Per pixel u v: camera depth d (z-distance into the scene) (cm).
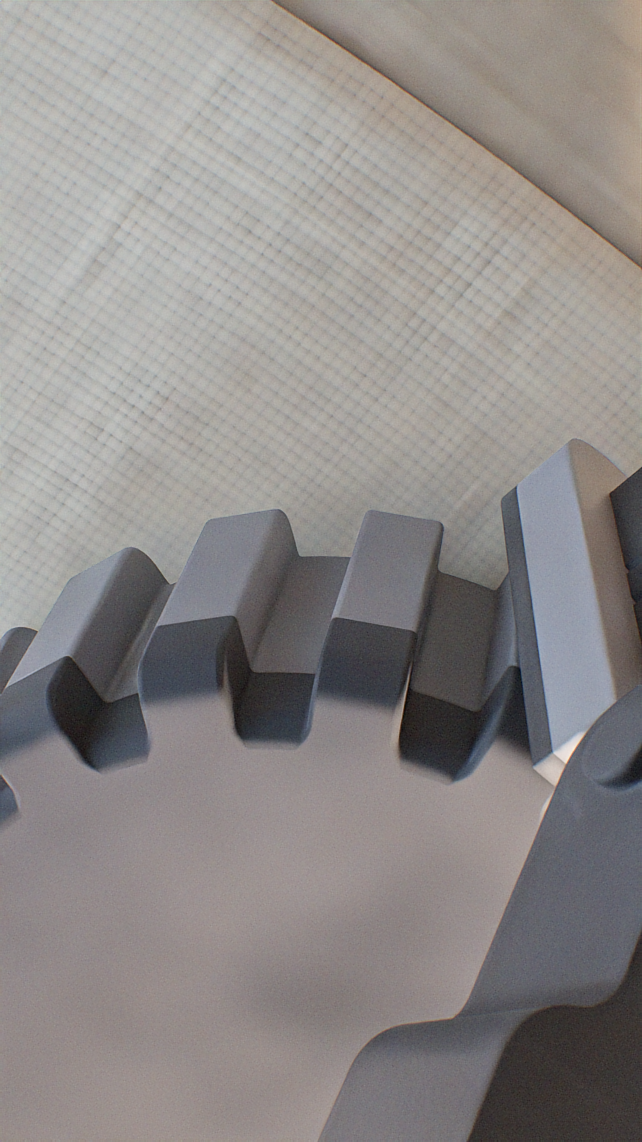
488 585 17.4
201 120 16.4
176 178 16.6
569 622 13.9
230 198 16.6
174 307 17.0
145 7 16.2
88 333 17.2
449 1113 10.3
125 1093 16.0
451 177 16.2
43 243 17.0
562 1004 11.0
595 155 16.0
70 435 17.5
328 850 14.9
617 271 16.3
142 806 14.9
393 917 15.0
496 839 14.6
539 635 14.1
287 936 15.2
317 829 14.8
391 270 16.6
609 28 15.7
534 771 14.4
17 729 14.9
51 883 15.3
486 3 15.8
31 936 15.5
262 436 17.2
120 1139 16.2
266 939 15.2
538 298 16.4
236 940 15.3
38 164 16.8
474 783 14.5
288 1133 15.9
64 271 17.0
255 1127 15.9
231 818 14.9
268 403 17.1
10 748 14.9
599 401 16.7
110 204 16.8
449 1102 10.4
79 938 15.5
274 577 16.2
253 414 17.2
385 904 15.0
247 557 15.9
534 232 16.3
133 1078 15.9
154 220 16.8
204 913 15.2
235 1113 15.9
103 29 16.3
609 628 13.6
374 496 17.3
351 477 17.2
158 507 17.6
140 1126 16.1
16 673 15.7
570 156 16.1
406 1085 10.7
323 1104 15.8
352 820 14.7
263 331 16.9
